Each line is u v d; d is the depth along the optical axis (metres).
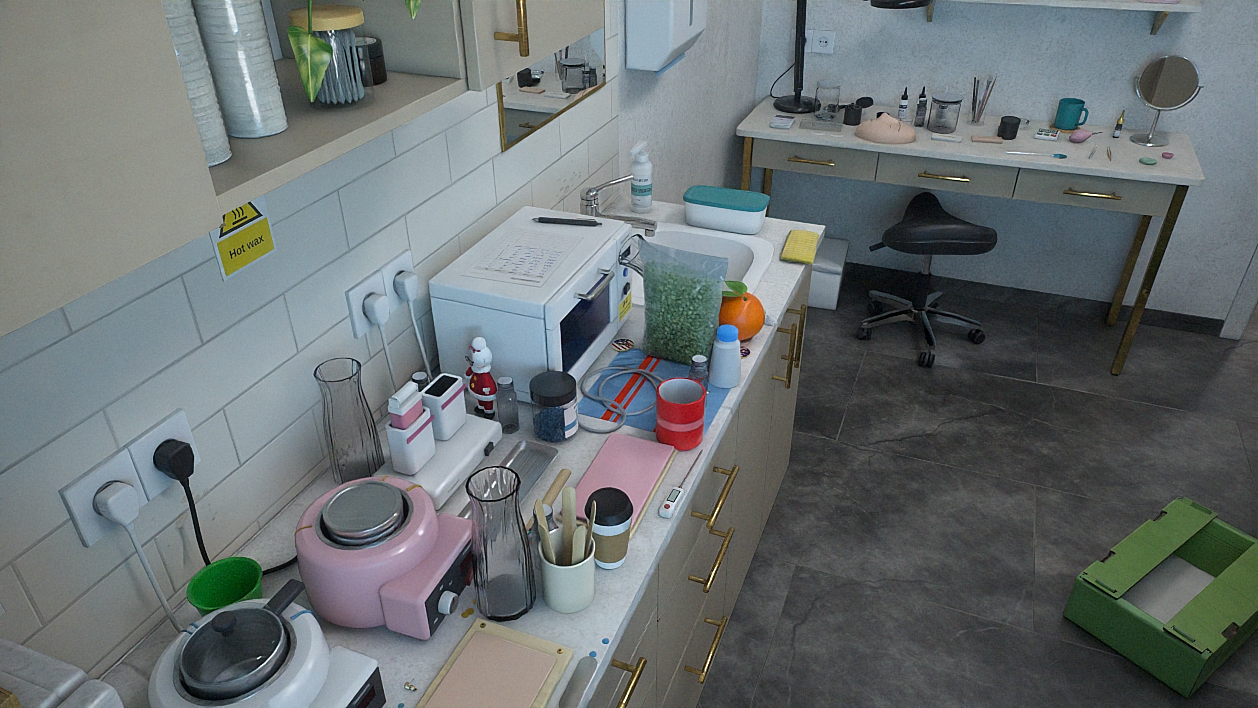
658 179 2.706
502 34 1.064
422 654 1.113
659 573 1.382
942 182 3.097
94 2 0.598
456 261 1.567
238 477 1.242
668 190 2.820
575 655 1.110
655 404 1.558
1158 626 2.077
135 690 1.076
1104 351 3.354
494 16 1.062
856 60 3.432
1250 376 3.206
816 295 3.626
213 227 0.726
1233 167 3.147
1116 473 2.756
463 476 1.371
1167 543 2.289
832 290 3.592
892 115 3.362
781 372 2.151
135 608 1.121
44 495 0.973
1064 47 3.153
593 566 1.157
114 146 0.630
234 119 0.866
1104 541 2.507
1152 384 3.166
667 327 1.643
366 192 1.380
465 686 1.054
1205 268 3.343
